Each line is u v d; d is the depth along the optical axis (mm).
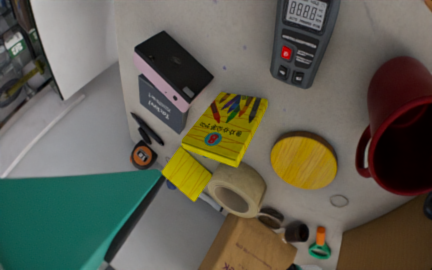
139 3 239
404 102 79
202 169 418
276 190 329
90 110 633
